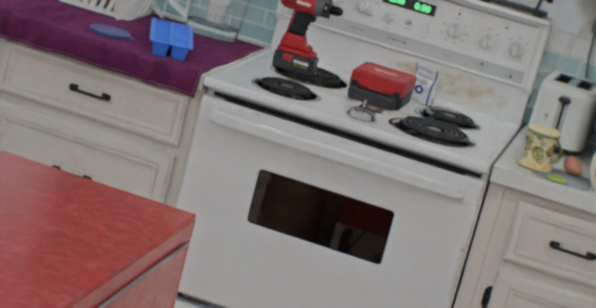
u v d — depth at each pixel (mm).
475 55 4779
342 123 4306
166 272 2442
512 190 4293
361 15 4845
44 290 2065
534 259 4291
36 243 2217
